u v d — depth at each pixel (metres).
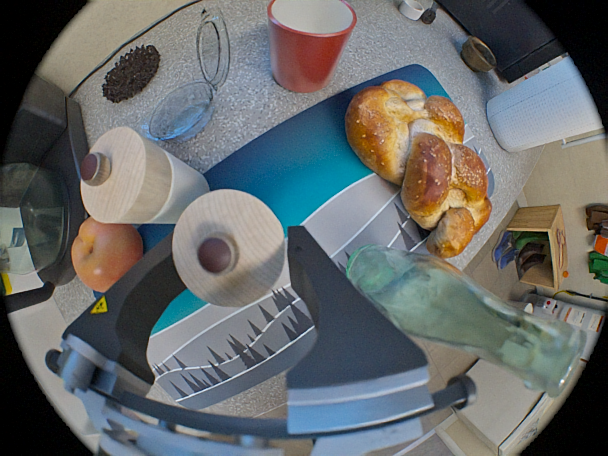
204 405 0.204
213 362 0.207
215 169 0.209
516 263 1.355
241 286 0.097
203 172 0.211
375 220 0.229
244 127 0.216
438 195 0.170
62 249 0.147
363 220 0.227
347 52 0.230
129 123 0.197
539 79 0.136
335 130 0.223
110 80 0.178
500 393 0.857
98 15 0.106
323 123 0.222
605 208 0.457
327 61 0.167
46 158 0.141
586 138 0.292
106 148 0.086
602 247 0.520
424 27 0.248
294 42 0.139
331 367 0.051
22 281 0.216
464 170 0.169
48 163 0.142
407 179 0.184
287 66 0.176
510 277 1.358
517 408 0.636
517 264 1.358
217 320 0.209
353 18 0.132
